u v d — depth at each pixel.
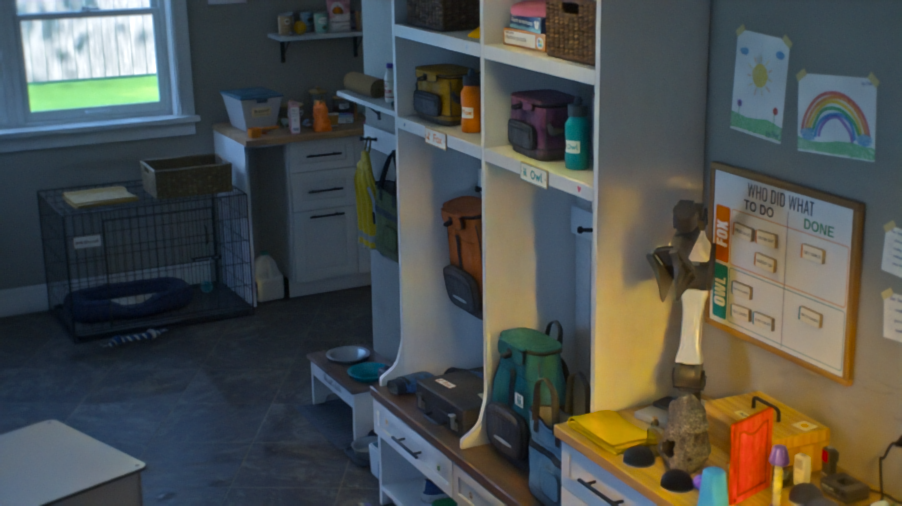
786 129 3.479
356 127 7.371
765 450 3.328
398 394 4.863
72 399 6.132
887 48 3.144
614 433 3.631
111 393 6.191
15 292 7.255
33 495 3.215
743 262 3.678
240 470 5.392
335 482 5.273
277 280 7.445
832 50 3.299
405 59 4.688
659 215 3.768
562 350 4.506
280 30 7.412
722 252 3.752
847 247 3.321
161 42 7.390
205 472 5.381
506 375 4.276
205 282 7.530
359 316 7.168
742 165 3.652
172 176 6.923
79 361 6.592
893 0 3.110
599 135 3.616
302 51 7.653
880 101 3.184
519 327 4.344
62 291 6.947
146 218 6.836
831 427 3.490
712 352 3.885
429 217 4.878
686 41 3.668
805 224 3.441
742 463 3.269
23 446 3.483
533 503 4.054
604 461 3.538
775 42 3.470
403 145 4.763
